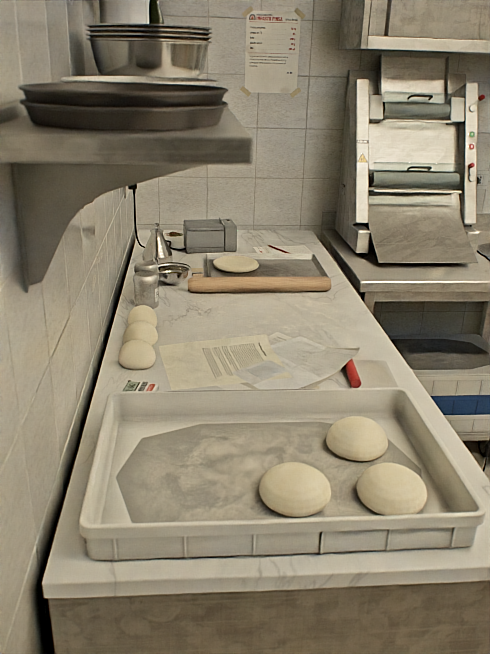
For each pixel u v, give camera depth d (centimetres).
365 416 131.0
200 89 89.0
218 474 111.7
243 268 217.5
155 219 273.3
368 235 237.4
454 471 104.7
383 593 95.3
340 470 113.7
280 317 182.8
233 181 269.5
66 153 68.6
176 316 181.5
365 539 94.7
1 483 77.7
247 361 155.2
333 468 114.2
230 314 183.9
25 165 83.9
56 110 71.5
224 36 247.1
